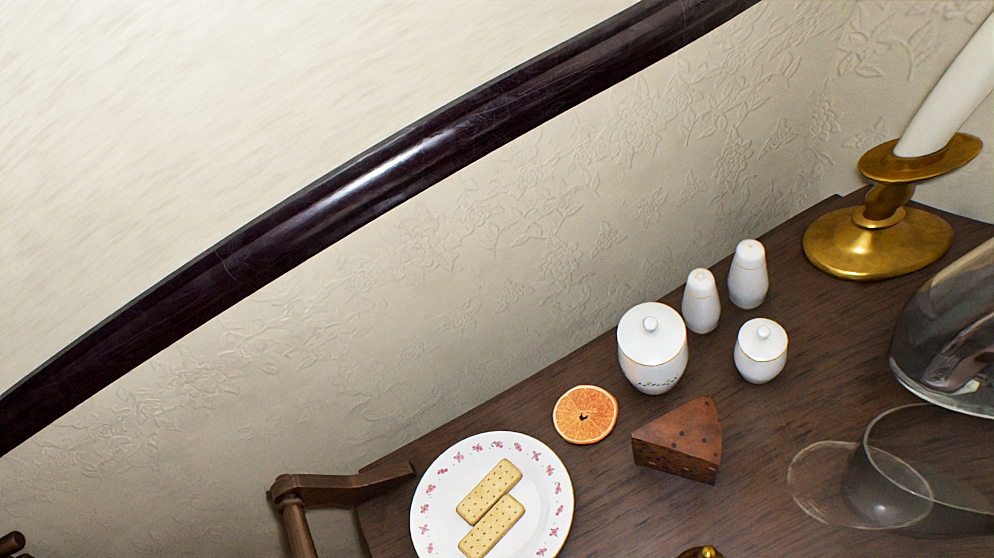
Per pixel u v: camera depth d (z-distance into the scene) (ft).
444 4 1.427
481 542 1.846
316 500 2.102
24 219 1.626
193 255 1.861
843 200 1.752
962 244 1.546
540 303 2.373
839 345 1.558
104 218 1.694
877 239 1.575
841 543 1.342
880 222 1.542
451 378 2.588
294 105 1.577
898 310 1.528
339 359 2.345
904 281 1.557
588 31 1.525
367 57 1.511
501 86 1.604
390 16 1.433
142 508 2.779
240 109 1.552
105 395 2.204
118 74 1.401
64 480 2.509
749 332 1.579
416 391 2.596
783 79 1.781
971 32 1.496
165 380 2.219
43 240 1.692
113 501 2.692
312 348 2.269
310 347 2.263
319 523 3.238
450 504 2.009
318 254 1.966
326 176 1.748
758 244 1.602
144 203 1.692
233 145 1.626
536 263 2.205
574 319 2.498
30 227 1.650
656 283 2.455
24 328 1.900
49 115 1.429
